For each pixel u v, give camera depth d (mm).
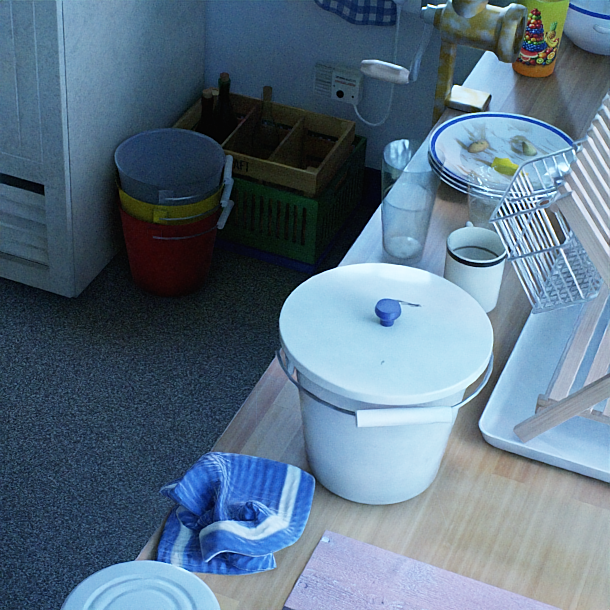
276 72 3414
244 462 1507
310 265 3259
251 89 3466
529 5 2199
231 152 3204
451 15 2091
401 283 1514
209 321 3114
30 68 2842
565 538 1483
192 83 3437
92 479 2716
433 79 3267
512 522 1497
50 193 2992
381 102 3349
